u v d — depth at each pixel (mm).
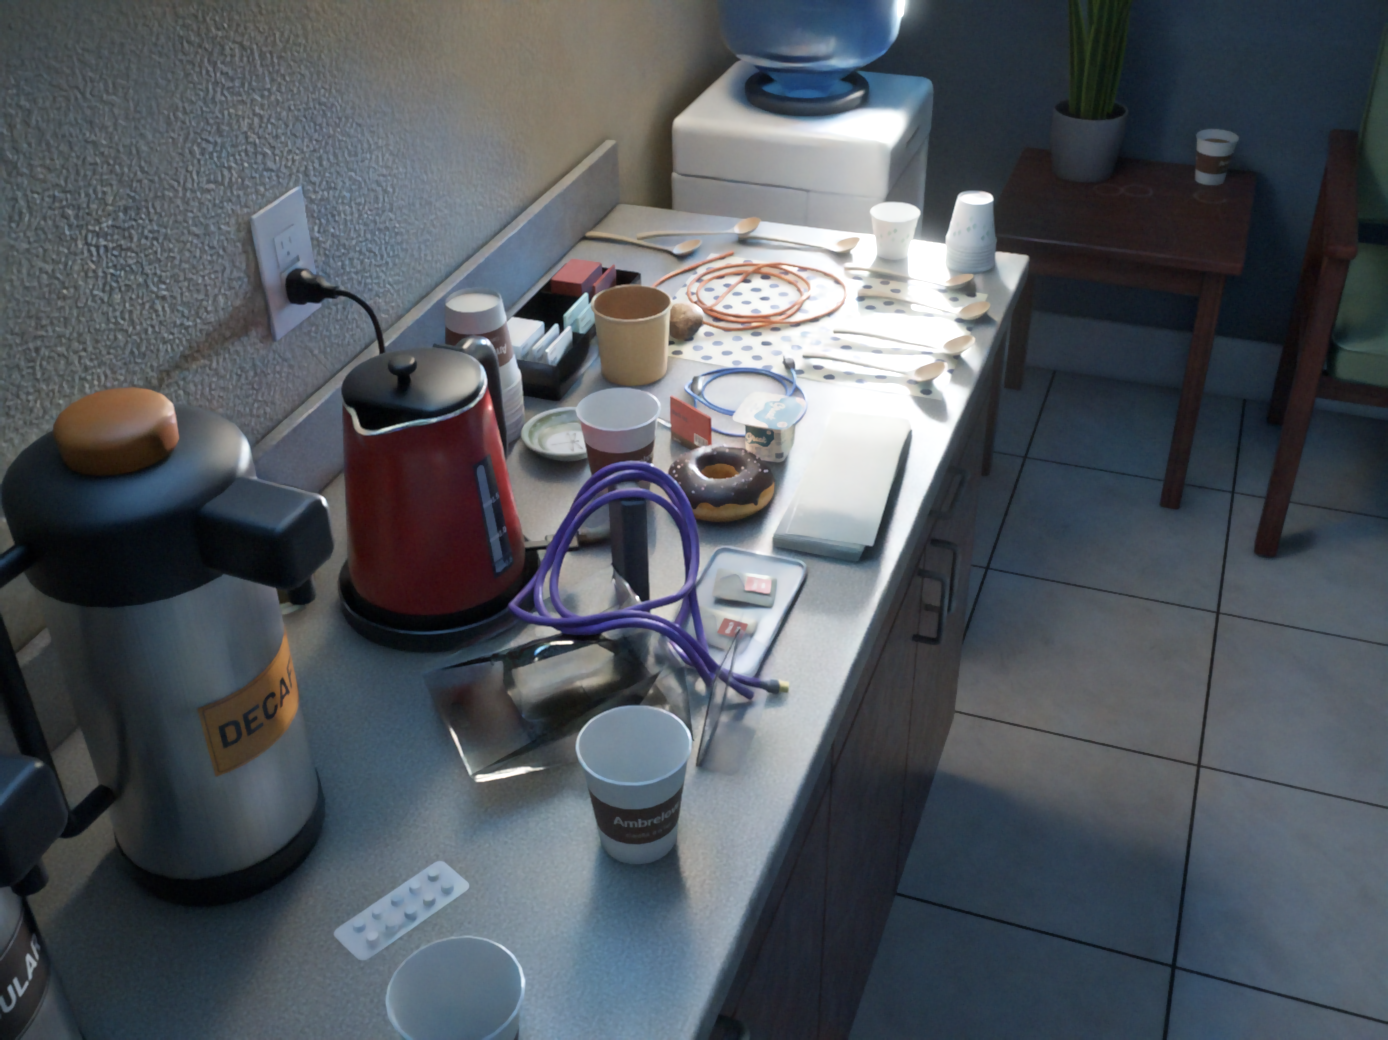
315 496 898
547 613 1211
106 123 1139
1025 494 3102
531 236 1839
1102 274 2828
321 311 1465
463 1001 930
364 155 1487
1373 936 2140
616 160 2050
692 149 2182
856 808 1596
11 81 1043
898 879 2067
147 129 1183
